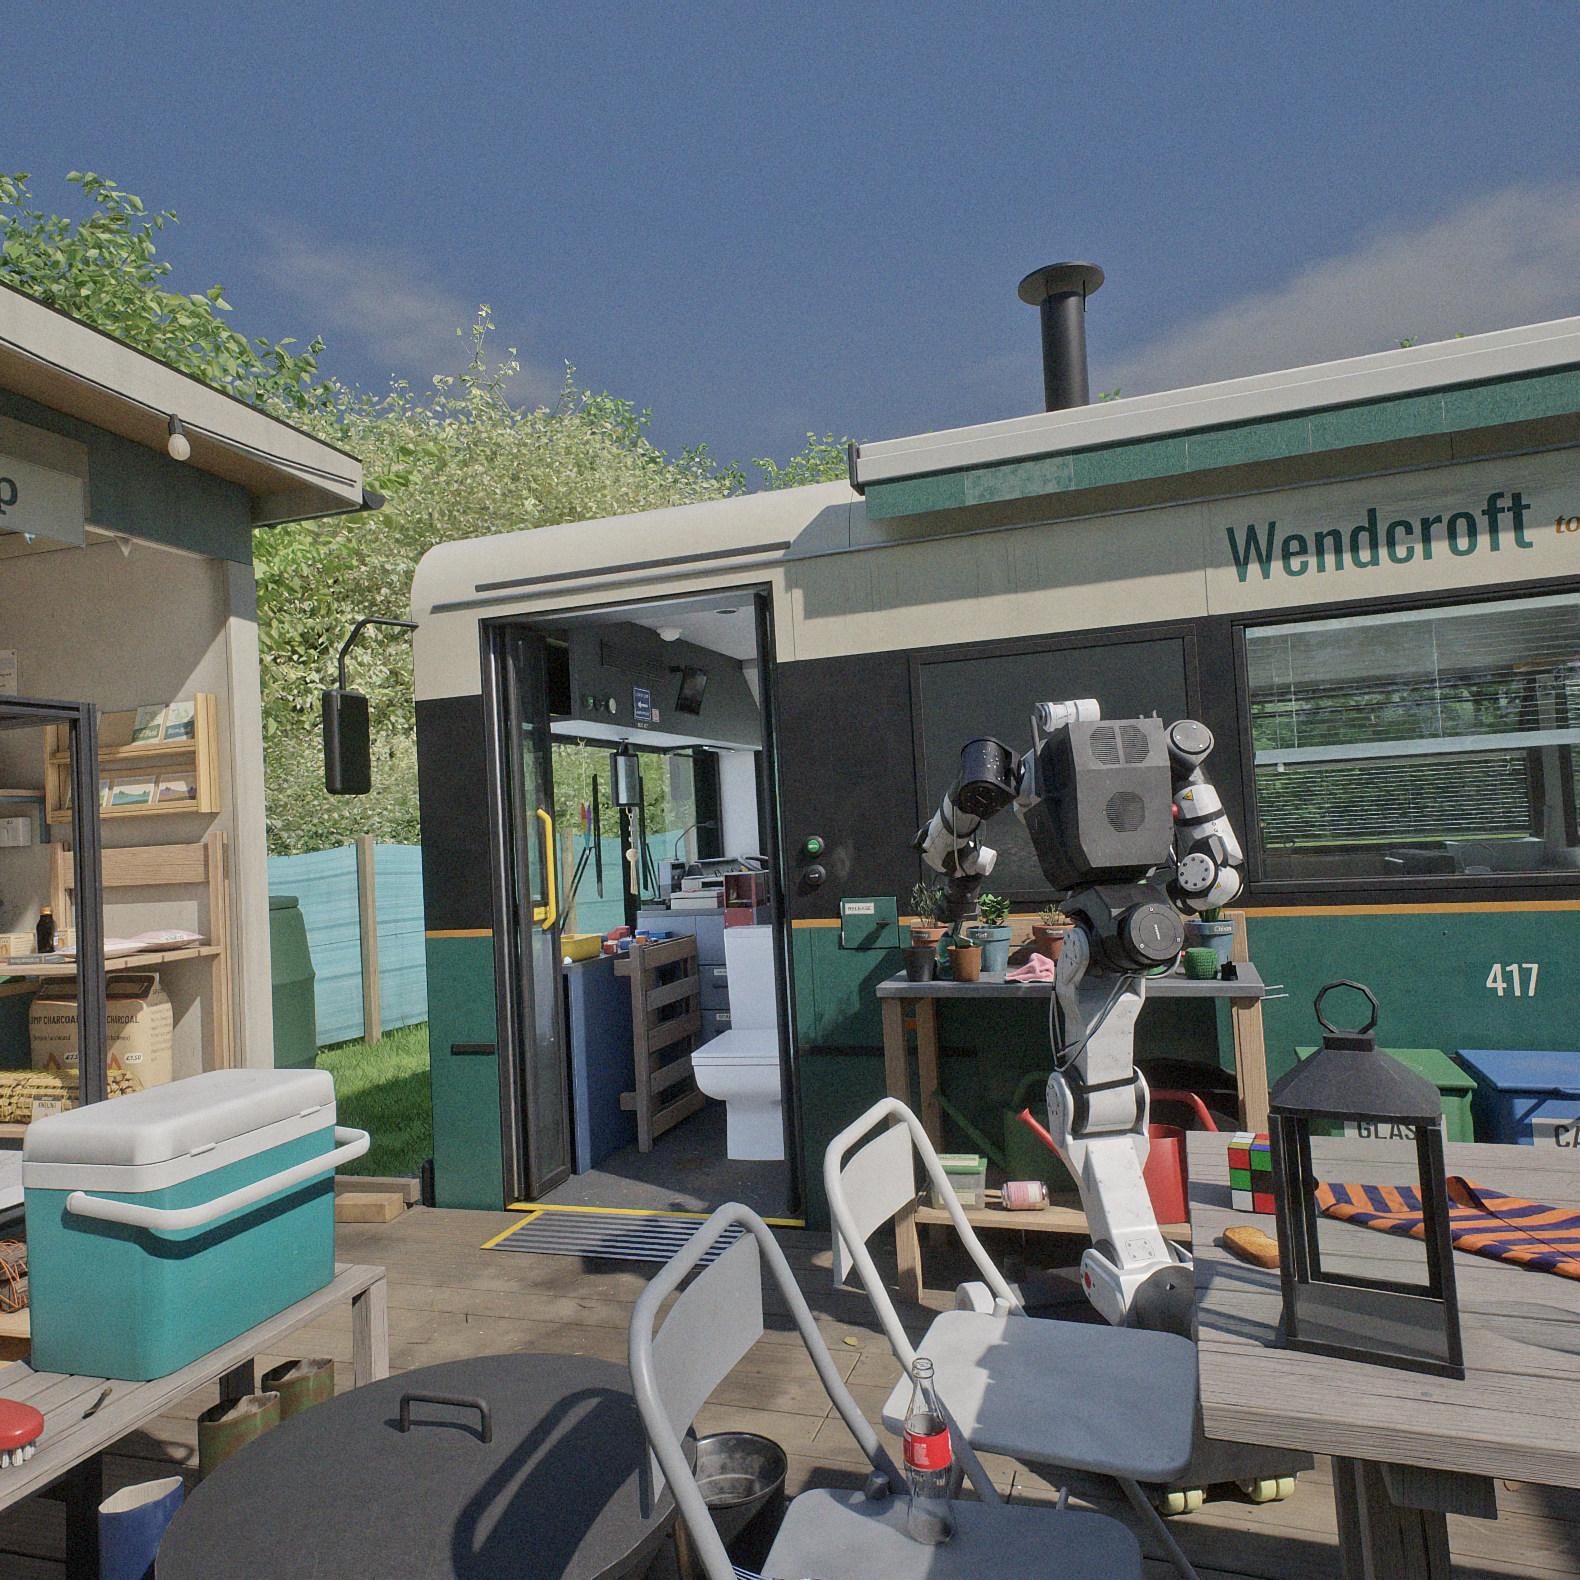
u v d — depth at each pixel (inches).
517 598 150.69
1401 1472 35.15
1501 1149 59.68
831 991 135.60
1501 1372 37.24
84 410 109.38
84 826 76.37
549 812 160.95
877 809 134.11
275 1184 65.69
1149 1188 107.52
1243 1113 117.43
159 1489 63.11
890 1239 130.55
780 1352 104.17
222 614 127.27
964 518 131.55
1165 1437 54.46
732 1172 159.41
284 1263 69.39
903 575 133.55
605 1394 60.20
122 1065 121.09
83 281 690.82
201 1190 63.86
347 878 360.05
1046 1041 127.30
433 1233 141.84
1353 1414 34.82
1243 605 121.38
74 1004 124.37
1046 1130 118.07
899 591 133.67
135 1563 60.33
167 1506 60.97
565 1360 65.80
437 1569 47.36
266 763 428.45
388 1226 145.60
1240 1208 52.31
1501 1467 33.30
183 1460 92.65
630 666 178.84
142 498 117.14
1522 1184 54.31
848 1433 89.92
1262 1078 102.94
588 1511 50.81
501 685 154.22
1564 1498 78.39
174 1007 128.53
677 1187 153.83
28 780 136.26
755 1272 52.51
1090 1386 59.49
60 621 135.02
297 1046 143.33
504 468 596.38
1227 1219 51.29
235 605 127.52
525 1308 117.39
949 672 131.52
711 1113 193.60
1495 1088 97.93
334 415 792.97
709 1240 47.51
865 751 134.70
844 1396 52.02
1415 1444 33.99
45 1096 112.81
